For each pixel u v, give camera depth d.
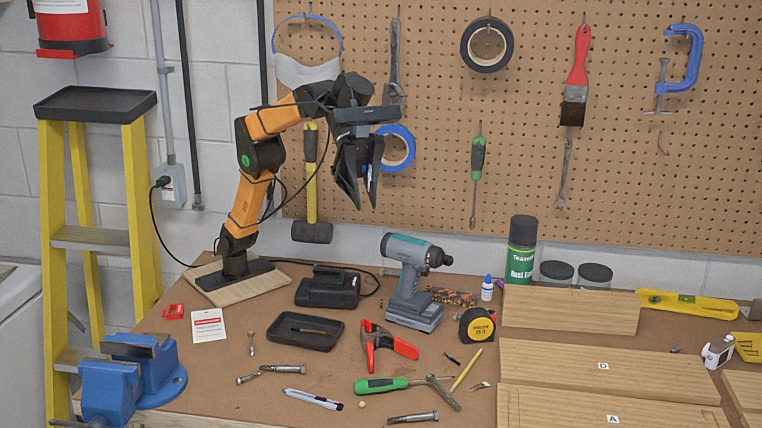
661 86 1.431
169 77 1.686
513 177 1.621
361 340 1.455
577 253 1.699
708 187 1.559
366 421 1.241
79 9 1.502
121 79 1.709
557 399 1.280
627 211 1.609
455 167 1.634
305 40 1.569
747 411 1.272
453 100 1.570
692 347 1.480
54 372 1.778
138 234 1.650
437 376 1.368
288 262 1.811
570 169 1.591
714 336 1.522
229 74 1.658
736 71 1.447
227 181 1.776
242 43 1.621
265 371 1.373
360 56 1.563
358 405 1.282
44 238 1.688
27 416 1.834
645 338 1.509
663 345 1.485
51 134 1.646
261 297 1.641
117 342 1.223
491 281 1.634
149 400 1.262
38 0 1.486
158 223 1.862
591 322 1.517
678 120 1.507
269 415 1.251
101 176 1.832
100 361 1.171
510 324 1.542
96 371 1.148
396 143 1.634
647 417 1.238
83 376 1.152
